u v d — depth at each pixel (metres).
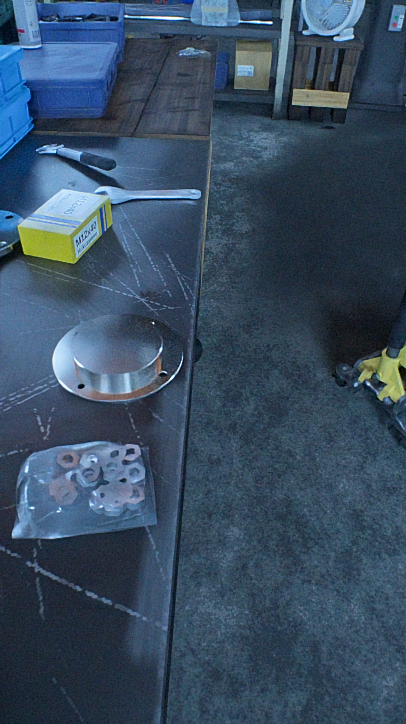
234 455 1.303
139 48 1.995
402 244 2.128
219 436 1.348
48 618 0.413
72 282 0.770
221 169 2.655
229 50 4.835
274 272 1.938
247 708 0.890
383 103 3.512
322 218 2.278
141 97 1.489
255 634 0.984
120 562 0.451
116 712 0.365
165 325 0.689
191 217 0.933
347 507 1.199
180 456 0.538
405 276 1.946
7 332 0.680
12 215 0.885
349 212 2.331
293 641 0.976
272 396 1.460
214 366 1.546
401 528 1.161
